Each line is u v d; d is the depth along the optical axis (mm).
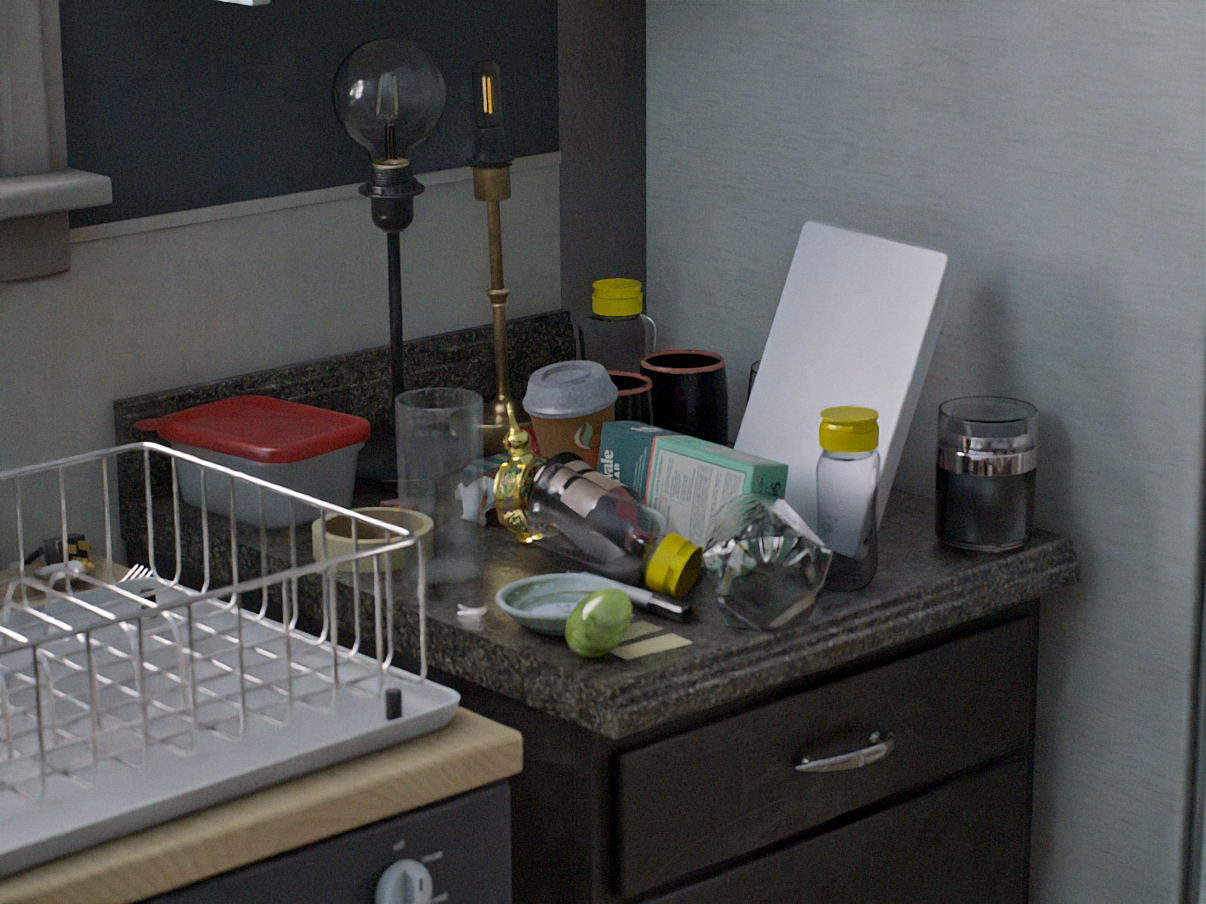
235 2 2199
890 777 2264
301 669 1969
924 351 2263
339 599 2242
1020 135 2335
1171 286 2249
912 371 2260
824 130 2499
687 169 2638
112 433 2447
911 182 2434
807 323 2334
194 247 2465
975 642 2301
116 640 2016
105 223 2400
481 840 1930
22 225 2334
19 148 2316
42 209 2279
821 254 2338
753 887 2182
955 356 2434
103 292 2413
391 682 1989
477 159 2541
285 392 2539
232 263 2494
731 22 2559
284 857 1822
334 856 1847
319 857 1838
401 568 2266
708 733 2113
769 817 2178
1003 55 2332
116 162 2395
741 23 2550
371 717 1944
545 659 2066
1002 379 2399
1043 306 2351
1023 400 2386
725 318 2638
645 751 2073
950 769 2313
